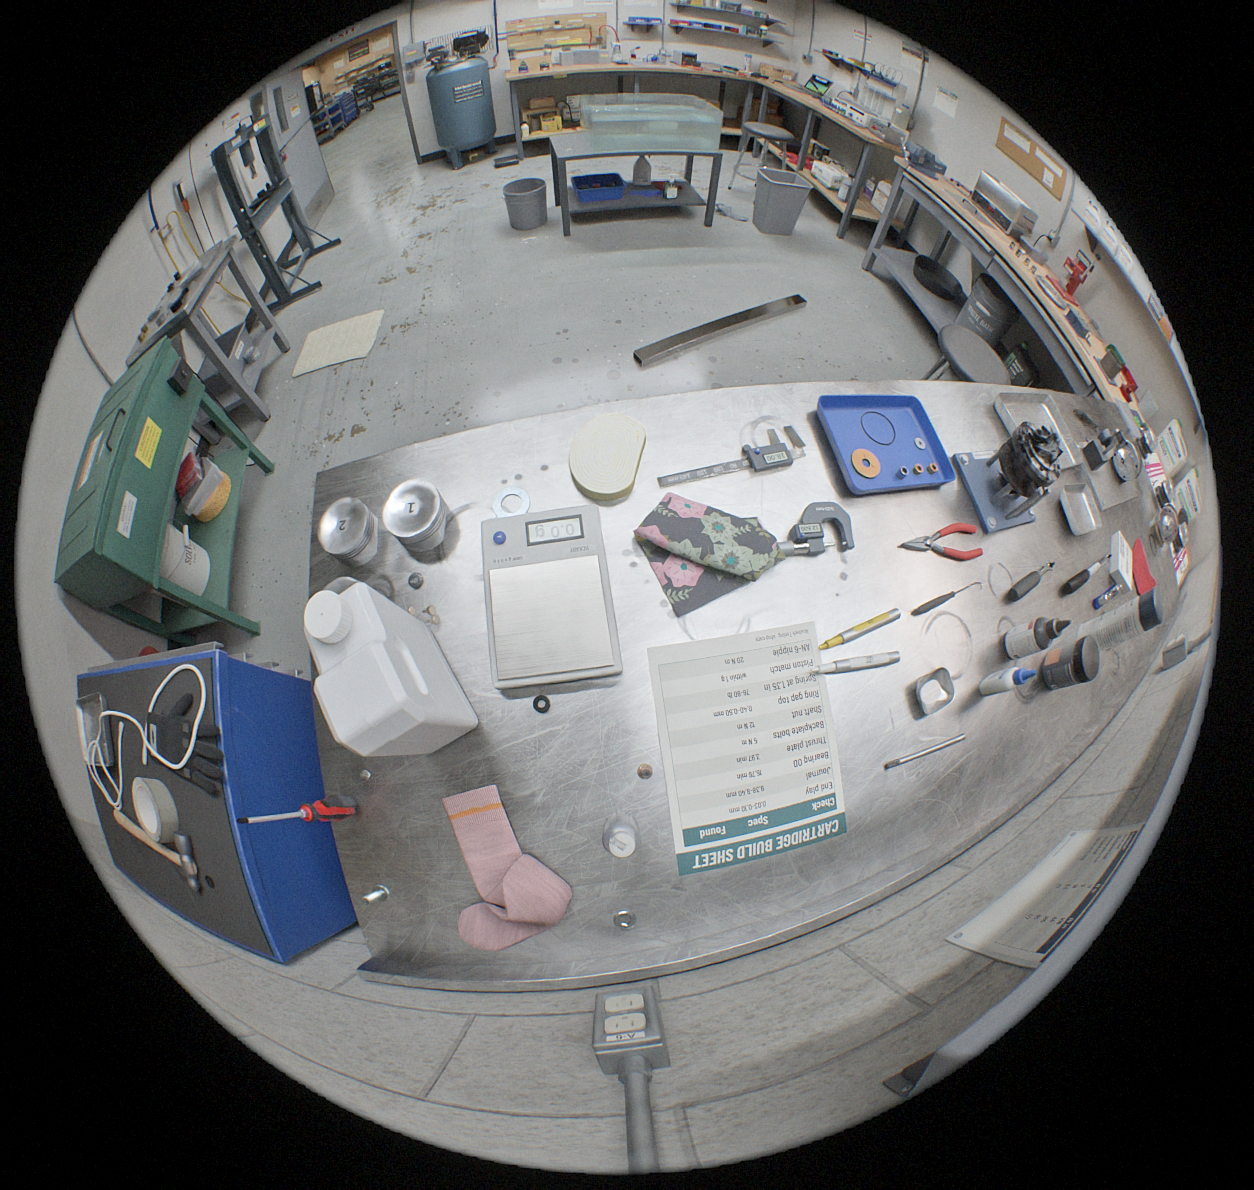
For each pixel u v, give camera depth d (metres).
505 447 0.656
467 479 0.638
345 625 0.368
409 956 0.417
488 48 1.760
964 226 1.270
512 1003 0.354
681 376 1.849
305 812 0.383
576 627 0.540
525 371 1.856
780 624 0.574
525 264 2.131
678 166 2.650
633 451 0.629
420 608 0.577
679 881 0.469
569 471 0.642
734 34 1.758
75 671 0.659
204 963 0.204
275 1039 0.124
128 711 0.420
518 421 0.671
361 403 1.822
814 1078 0.139
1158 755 0.201
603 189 2.054
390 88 5.170
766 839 0.485
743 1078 0.170
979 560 0.605
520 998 0.367
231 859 0.371
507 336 1.932
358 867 0.459
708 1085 0.171
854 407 0.685
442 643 0.563
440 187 2.592
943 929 0.279
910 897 0.388
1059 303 0.981
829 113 1.638
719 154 1.780
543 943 0.438
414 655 0.434
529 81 1.957
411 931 0.432
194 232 1.164
